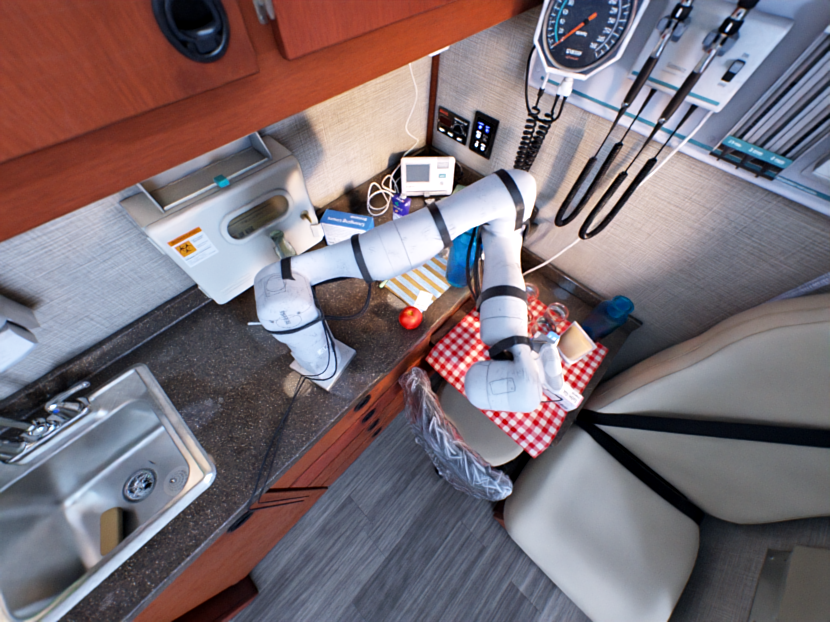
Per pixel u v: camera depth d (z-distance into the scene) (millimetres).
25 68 236
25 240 532
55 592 607
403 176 1046
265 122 405
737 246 721
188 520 612
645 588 921
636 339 1086
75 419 672
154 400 721
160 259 716
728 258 748
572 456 1077
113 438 743
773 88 516
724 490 906
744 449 818
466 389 424
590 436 1115
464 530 1372
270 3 318
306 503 1157
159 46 279
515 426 911
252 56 334
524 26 738
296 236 820
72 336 681
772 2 484
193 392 736
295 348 603
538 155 912
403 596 1255
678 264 834
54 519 703
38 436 649
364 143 947
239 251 719
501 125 933
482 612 1240
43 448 658
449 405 1125
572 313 1094
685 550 951
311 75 411
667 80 578
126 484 763
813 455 718
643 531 1005
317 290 893
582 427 1125
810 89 493
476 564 1315
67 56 246
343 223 888
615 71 661
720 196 686
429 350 1169
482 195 481
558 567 964
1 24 218
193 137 357
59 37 238
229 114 369
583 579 939
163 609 690
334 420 718
